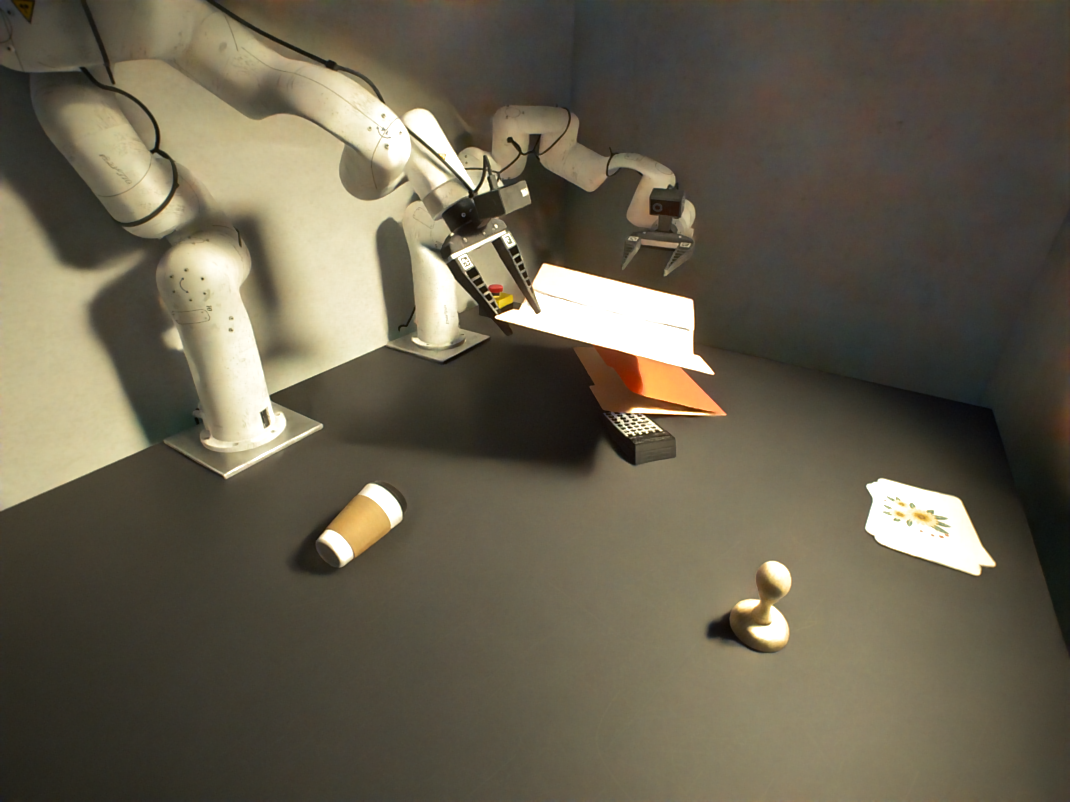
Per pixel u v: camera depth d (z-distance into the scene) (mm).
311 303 1086
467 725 474
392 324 1294
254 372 818
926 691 511
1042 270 1229
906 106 1263
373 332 1249
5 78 642
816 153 1396
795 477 812
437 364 1146
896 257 1388
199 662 522
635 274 1804
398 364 1141
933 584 630
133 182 655
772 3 1325
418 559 648
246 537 674
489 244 1536
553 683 511
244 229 931
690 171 1582
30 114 668
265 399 851
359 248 1151
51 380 757
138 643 539
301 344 1091
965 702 503
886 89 1271
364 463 820
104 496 739
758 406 1010
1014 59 1140
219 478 780
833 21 1276
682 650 545
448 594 602
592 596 604
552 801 423
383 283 1235
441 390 1040
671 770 445
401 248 1253
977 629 575
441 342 1199
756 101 1423
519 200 702
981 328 1349
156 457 823
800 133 1398
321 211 1049
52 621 560
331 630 557
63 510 712
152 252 822
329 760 446
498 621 571
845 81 1307
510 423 935
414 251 1112
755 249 1567
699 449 875
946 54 1193
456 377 1092
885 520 724
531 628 564
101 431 827
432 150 692
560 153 1228
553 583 619
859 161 1353
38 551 646
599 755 454
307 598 593
